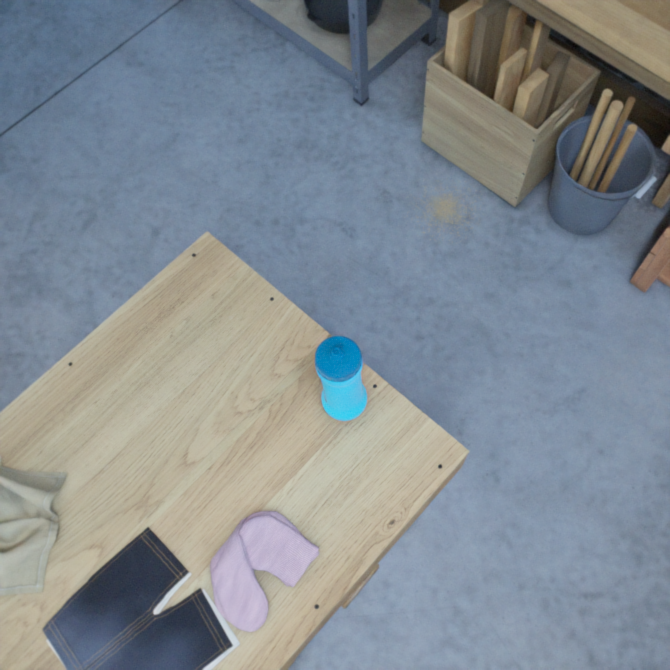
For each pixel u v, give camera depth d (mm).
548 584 1820
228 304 1194
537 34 1876
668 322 2090
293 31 2378
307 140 2359
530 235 2209
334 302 2132
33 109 2427
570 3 1633
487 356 2059
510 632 1778
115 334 1177
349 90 2435
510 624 1785
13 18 2584
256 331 1175
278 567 1017
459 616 1794
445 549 1857
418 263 2177
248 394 1134
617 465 1933
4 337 2105
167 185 2300
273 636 998
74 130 2389
